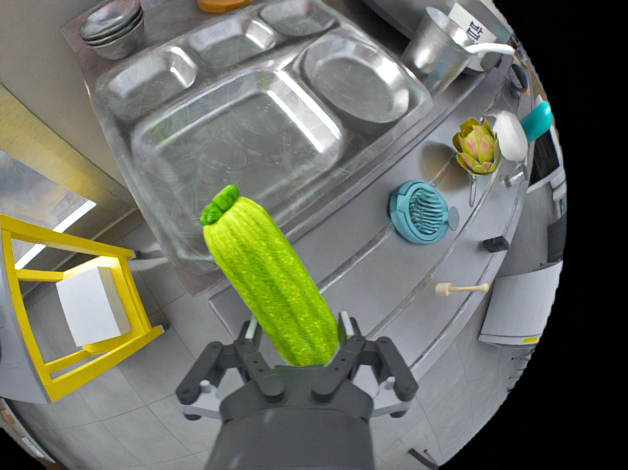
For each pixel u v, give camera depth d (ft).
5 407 2.357
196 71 0.926
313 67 1.023
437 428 2.660
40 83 1.237
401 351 0.926
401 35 1.205
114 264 3.057
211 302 1.010
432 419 2.789
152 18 1.228
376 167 0.962
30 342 1.018
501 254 1.009
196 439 3.004
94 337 2.508
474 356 3.091
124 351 2.082
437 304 0.972
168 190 0.881
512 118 0.975
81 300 2.619
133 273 3.728
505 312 2.651
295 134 0.955
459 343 3.235
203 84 0.907
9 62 0.886
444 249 1.039
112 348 2.816
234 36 1.099
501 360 2.863
